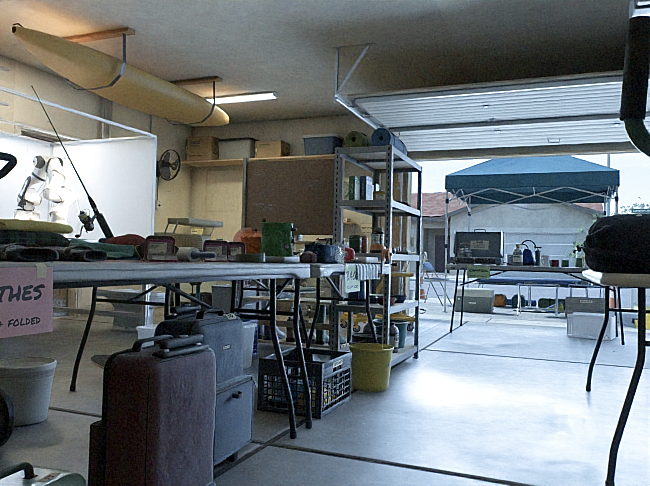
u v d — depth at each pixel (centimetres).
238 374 213.8
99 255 148.9
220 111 676.5
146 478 145.0
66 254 142.3
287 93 697.3
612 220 200.7
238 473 202.9
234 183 860.8
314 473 204.8
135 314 521.9
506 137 673.3
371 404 304.6
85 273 130.9
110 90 536.3
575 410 303.3
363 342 387.6
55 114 650.7
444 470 211.2
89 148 558.3
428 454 228.1
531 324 728.6
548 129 641.0
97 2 457.5
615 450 195.6
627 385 370.5
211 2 452.1
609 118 575.2
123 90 537.7
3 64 589.5
